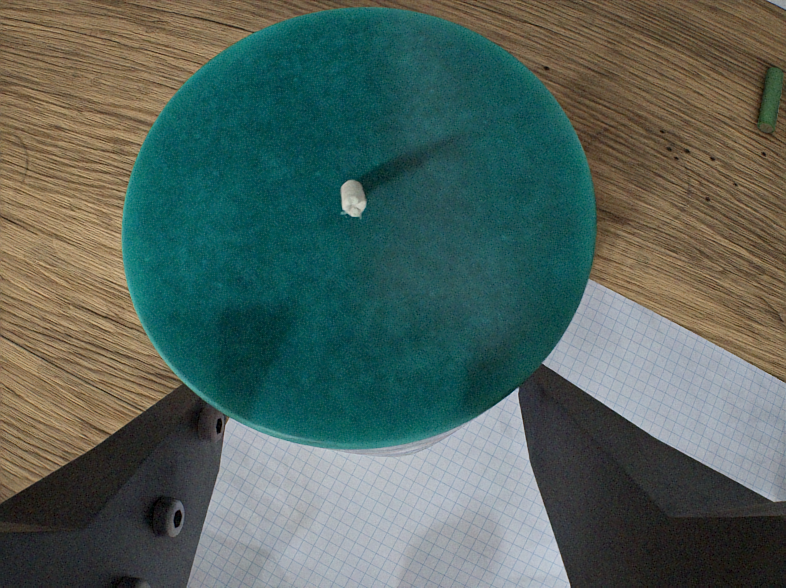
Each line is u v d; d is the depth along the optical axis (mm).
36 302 287
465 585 251
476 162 81
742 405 267
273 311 77
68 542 66
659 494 77
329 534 257
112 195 300
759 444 262
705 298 281
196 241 79
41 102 317
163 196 81
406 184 81
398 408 73
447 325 76
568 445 101
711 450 262
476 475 263
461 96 84
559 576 251
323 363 75
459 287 77
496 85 85
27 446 269
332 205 80
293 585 252
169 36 325
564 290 77
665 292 282
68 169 305
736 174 297
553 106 84
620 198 294
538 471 115
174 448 96
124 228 80
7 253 294
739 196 294
